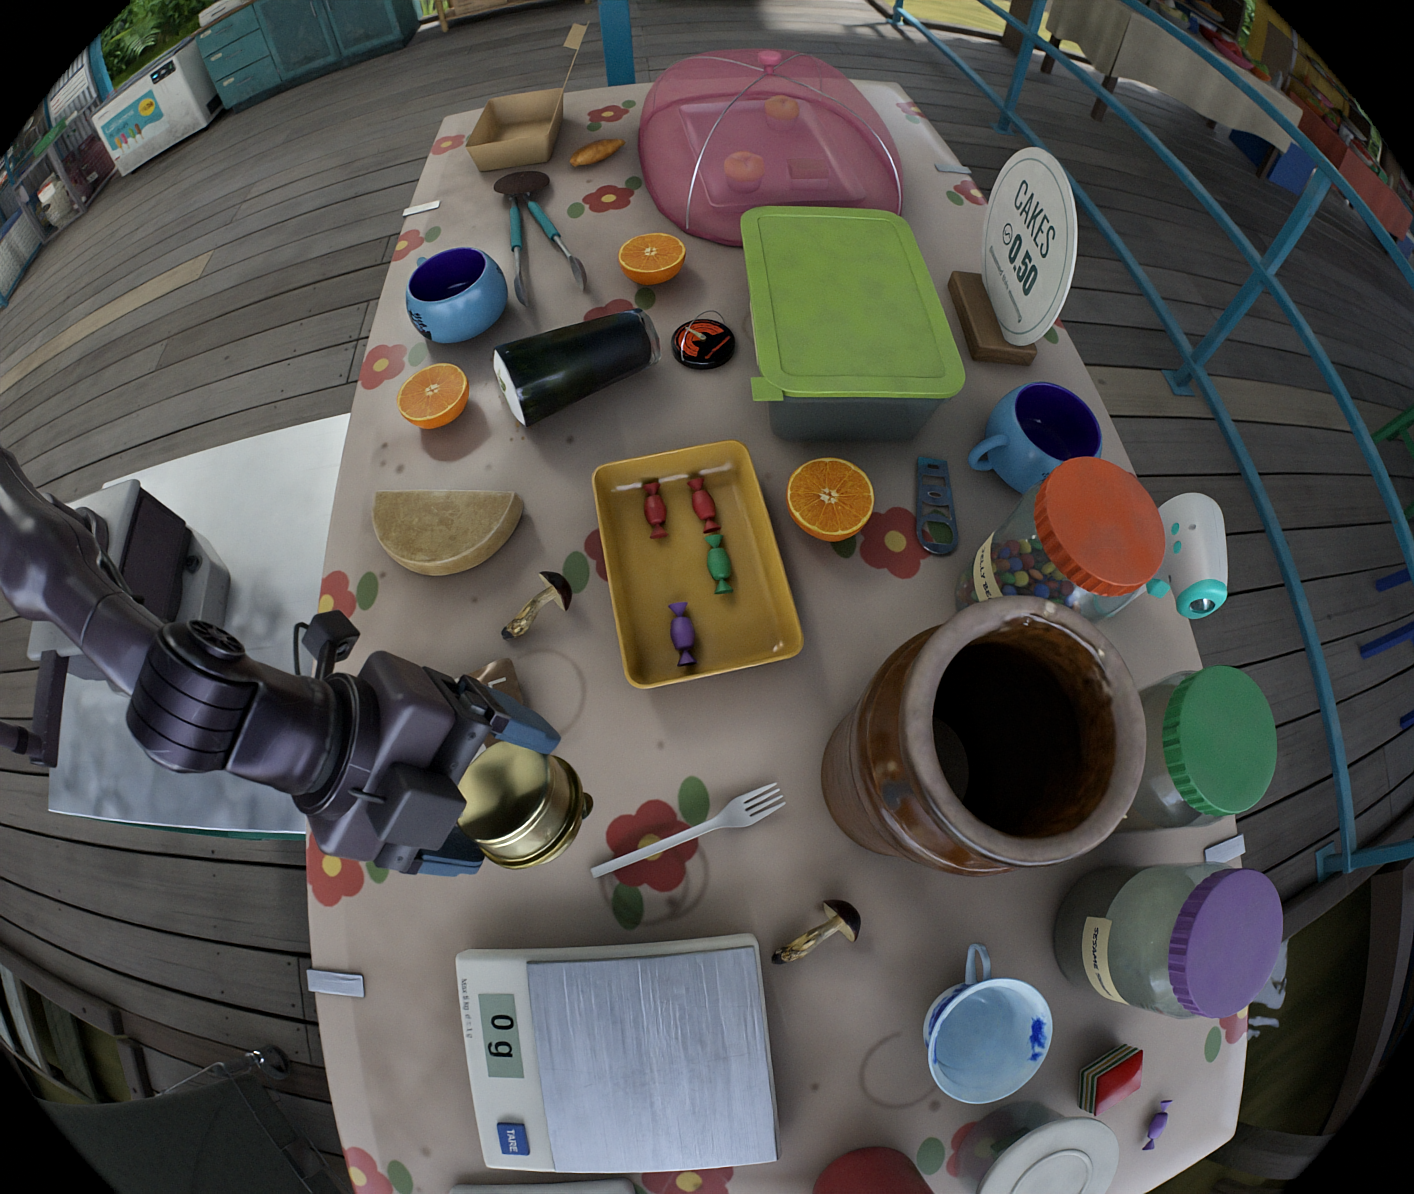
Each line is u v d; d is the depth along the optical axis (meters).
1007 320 0.552
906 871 0.416
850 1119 0.350
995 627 0.266
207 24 1.858
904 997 0.383
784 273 0.509
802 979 0.391
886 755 0.281
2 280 2.148
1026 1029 0.331
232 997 1.007
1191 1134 0.303
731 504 0.519
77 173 2.308
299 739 0.224
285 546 0.688
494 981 0.366
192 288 1.876
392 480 0.544
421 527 0.490
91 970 0.977
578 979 0.362
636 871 0.422
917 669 0.255
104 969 0.987
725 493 0.523
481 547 0.487
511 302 0.624
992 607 0.263
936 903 0.407
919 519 0.513
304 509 0.706
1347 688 1.193
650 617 0.485
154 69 1.920
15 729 0.384
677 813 0.436
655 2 2.759
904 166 0.721
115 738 0.598
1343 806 0.977
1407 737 1.112
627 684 0.471
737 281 0.625
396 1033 0.374
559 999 0.357
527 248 0.658
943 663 0.256
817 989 0.388
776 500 0.525
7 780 1.152
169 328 1.793
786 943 0.401
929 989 0.384
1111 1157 0.257
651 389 0.571
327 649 0.314
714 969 0.364
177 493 0.729
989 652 0.339
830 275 0.508
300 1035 0.990
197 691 0.189
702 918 0.409
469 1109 0.354
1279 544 1.231
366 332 1.667
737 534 0.509
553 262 0.646
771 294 0.499
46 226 2.567
